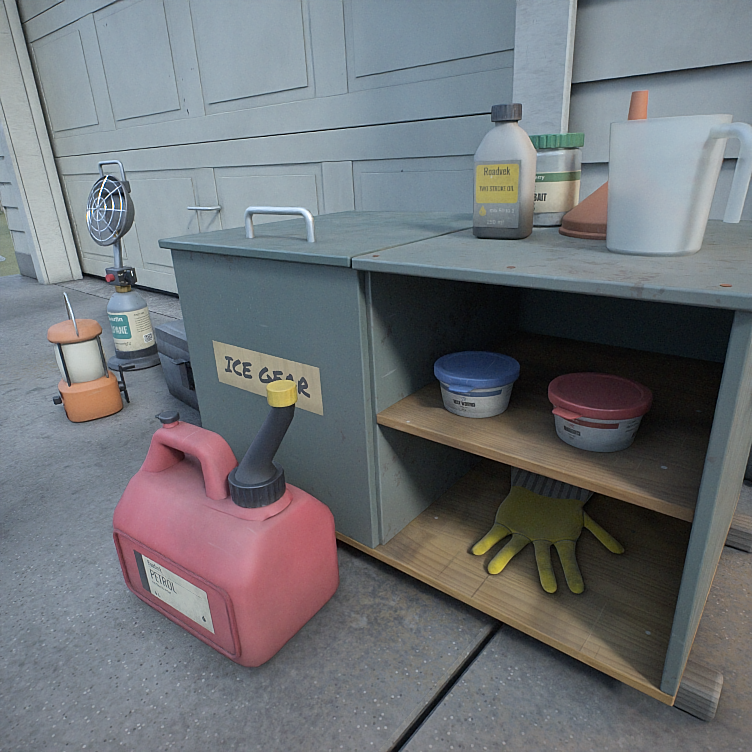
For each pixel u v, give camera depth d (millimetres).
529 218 578
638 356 728
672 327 718
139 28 1806
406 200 1304
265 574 541
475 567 629
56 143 2498
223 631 560
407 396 642
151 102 1891
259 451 531
